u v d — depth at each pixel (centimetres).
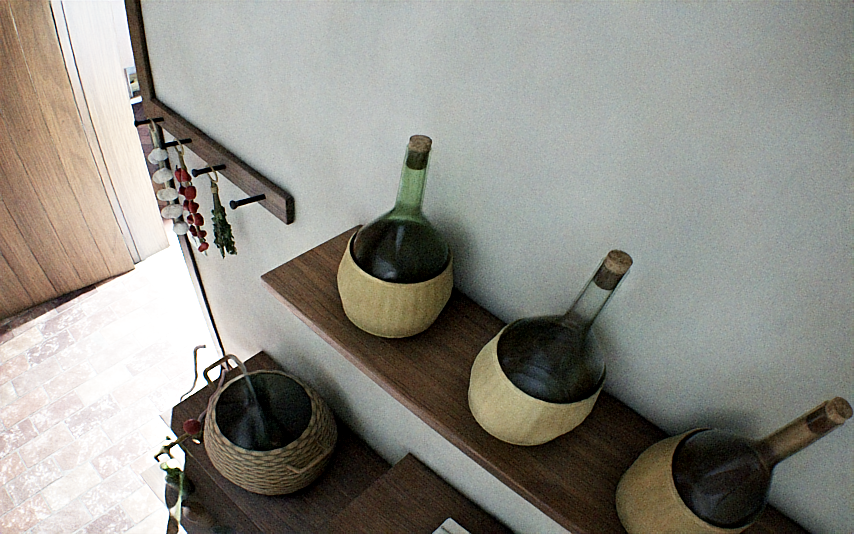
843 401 35.4
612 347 66.0
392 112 68.8
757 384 53.0
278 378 148.8
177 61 104.3
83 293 264.2
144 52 112.2
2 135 176.4
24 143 186.4
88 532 175.0
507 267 71.3
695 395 60.4
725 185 44.1
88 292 265.4
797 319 45.6
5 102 167.7
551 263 65.3
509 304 75.4
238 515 163.0
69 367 229.4
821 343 44.8
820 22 30.4
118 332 250.8
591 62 46.2
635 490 52.3
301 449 125.2
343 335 71.2
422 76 61.5
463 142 63.6
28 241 220.9
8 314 239.5
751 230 44.6
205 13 85.7
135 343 248.3
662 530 48.2
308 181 93.9
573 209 58.2
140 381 233.2
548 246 64.0
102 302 262.5
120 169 238.0
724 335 53.0
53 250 235.4
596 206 55.8
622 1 40.4
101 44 185.7
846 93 32.1
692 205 47.7
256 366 175.0
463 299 79.7
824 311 43.1
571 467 61.4
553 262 64.9
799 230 41.1
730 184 43.7
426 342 72.6
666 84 42.5
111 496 189.2
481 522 126.2
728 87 38.8
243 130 100.2
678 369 60.2
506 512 120.7
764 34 34.1
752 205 43.3
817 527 56.0
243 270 147.0
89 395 221.3
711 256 49.2
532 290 70.4
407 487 130.7
